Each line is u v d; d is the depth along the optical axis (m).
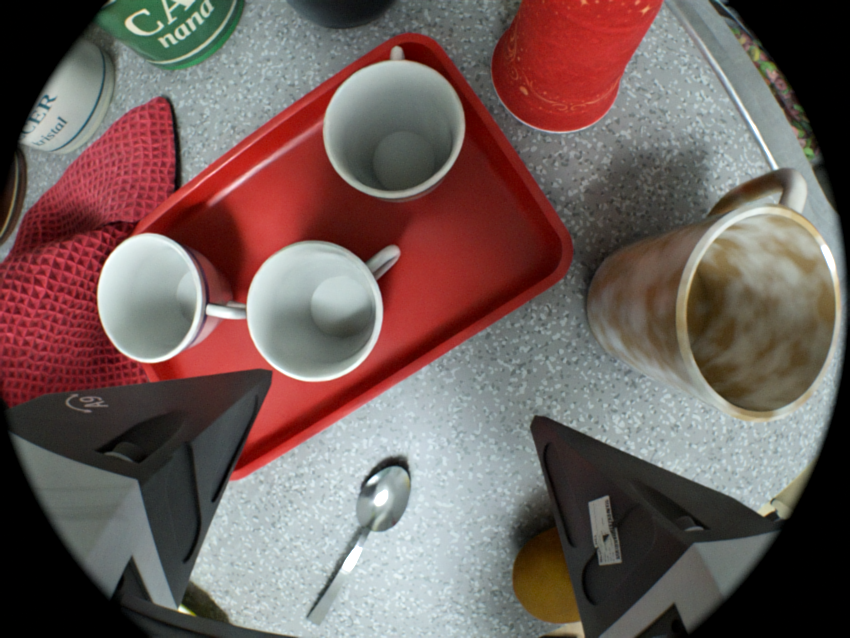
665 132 0.212
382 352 0.226
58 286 0.175
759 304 0.166
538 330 0.221
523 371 0.222
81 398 0.061
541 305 0.220
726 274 0.184
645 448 0.217
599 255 0.217
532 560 0.191
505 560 0.225
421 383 0.226
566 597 0.173
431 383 0.226
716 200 0.211
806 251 0.127
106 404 0.062
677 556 0.054
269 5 0.228
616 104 0.214
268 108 0.229
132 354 0.180
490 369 0.223
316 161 0.226
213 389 0.083
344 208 0.225
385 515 0.226
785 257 0.141
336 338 0.219
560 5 0.137
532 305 0.221
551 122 0.208
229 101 0.231
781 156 0.202
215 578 0.240
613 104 0.214
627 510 0.069
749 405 0.130
